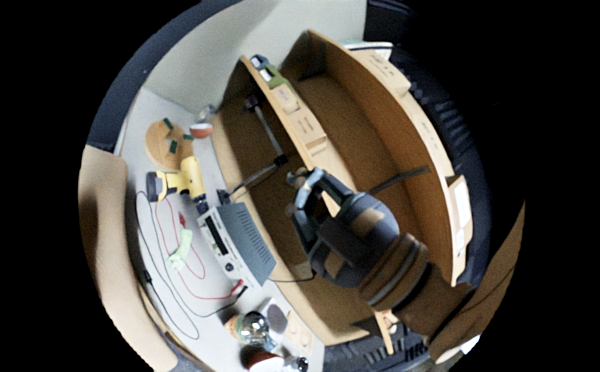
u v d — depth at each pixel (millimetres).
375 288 66
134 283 52
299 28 261
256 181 540
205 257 311
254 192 544
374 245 77
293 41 334
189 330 137
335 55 311
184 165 299
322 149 433
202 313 199
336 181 132
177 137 330
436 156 259
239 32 199
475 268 321
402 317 52
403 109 247
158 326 267
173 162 297
